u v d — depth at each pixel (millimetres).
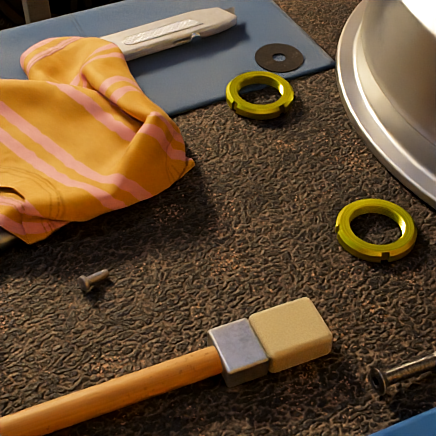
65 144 576
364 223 543
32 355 466
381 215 548
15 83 601
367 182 571
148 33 672
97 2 1959
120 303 493
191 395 448
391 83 577
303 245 528
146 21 711
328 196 561
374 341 475
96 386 434
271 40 692
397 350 471
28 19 1459
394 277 510
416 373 451
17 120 592
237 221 543
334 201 557
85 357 465
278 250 525
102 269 512
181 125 613
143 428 434
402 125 572
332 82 653
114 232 534
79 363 462
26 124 588
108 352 468
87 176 551
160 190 557
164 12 721
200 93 639
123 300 495
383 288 503
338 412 442
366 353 469
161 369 440
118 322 483
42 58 640
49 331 478
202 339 475
